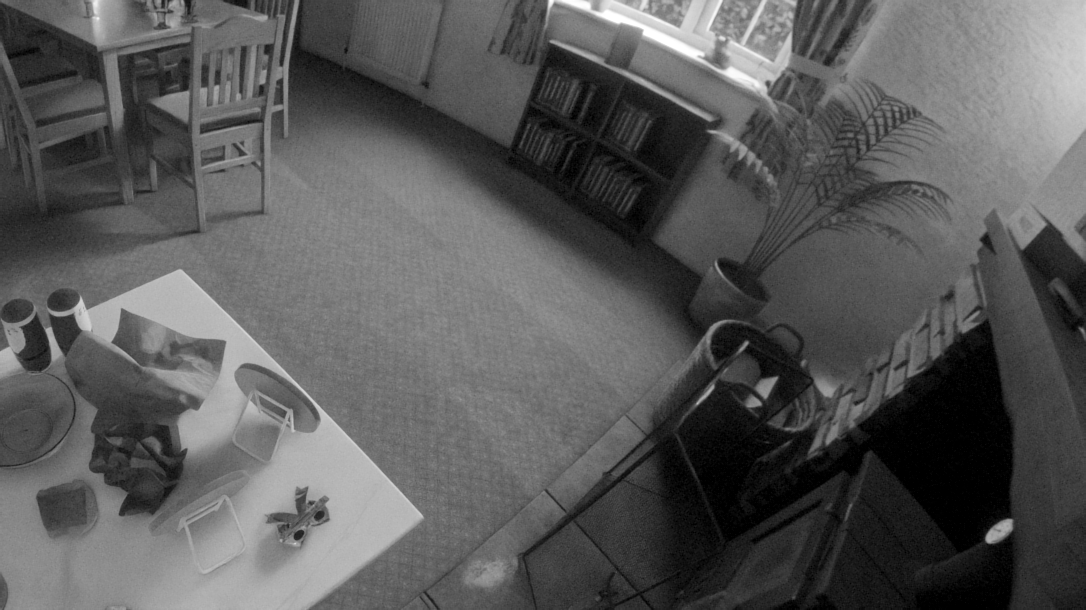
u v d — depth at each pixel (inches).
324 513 22.50
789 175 57.25
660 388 63.40
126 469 23.40
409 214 87.10
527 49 85.26
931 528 23.26
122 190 87.07
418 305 73.17
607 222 87.91
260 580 21.58
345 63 133.28
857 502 25.25
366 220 85.71
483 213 88.16
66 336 26.14
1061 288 8.78
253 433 25.75
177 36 69.98
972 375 22.36
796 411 47.25
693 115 62.19
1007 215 28.69
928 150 36.00
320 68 133.05
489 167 99.16
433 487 56.34
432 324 70.90
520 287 75.94
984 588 15.38
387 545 22.28
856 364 58.24
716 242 74.29
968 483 24.60
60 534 22.52
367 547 22.24
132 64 108.88
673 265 81.60
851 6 34.85
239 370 23.40
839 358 60.81
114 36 66.70
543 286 76.26
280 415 24.98
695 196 74.03
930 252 41.25
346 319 71.51
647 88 66.56
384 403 63.05
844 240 53.27
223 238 82.75
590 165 84.89
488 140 107.44
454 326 70.70
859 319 55.42
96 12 77.54
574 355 67.57
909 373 29.59
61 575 21.84
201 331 29.79
